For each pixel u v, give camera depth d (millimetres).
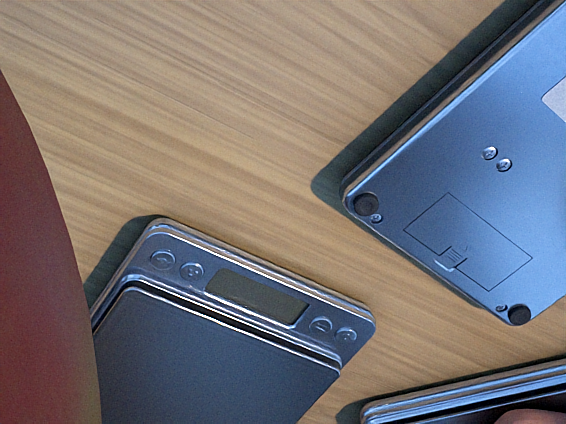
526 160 334
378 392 431
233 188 355
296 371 390
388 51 323
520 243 358
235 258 361
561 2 299
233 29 314
